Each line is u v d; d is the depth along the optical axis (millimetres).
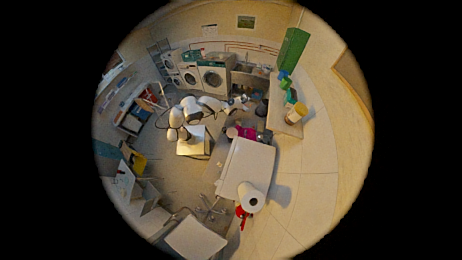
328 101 230
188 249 278
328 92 228
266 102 870
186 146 914
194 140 940
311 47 302
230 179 503
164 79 2486
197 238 366
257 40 1202
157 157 1575
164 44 1454
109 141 977
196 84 1966
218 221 1072
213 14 812
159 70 2065
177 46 1564
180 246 281
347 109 135
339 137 161
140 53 1141
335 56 144
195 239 357
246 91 2278
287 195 324
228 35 1237
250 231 412
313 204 161
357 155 82
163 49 1532
